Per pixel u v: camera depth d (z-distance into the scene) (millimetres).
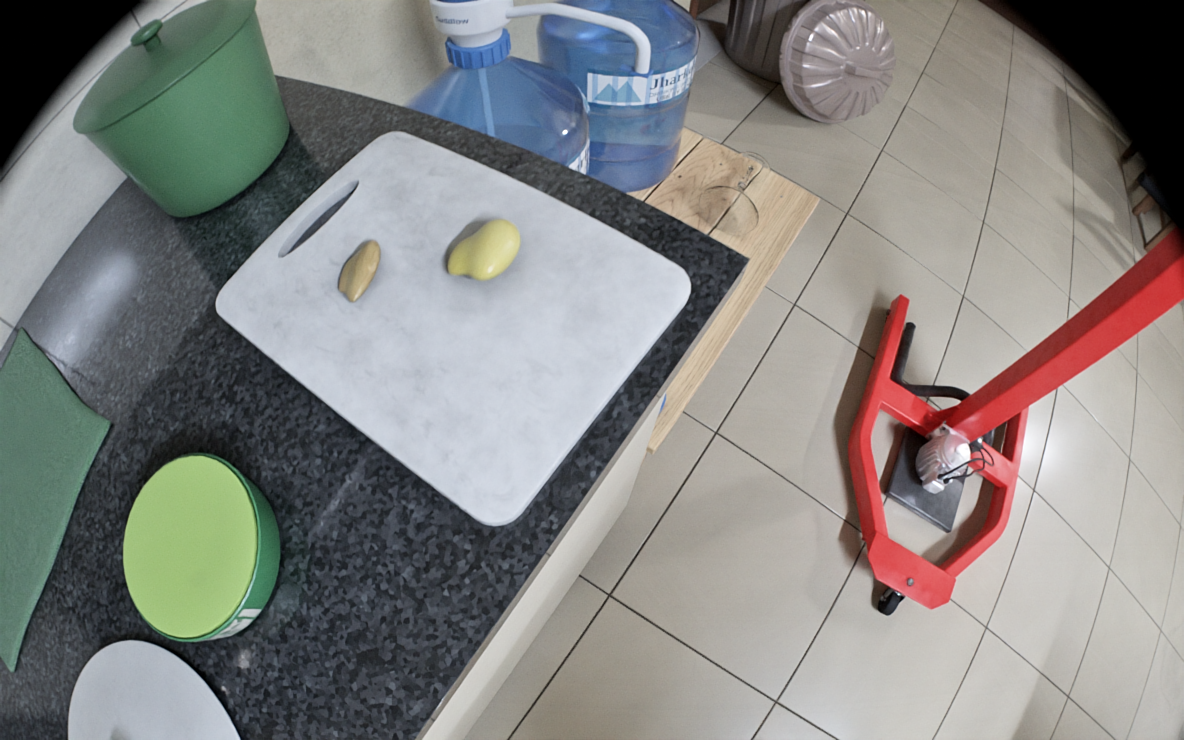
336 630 320
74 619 317
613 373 342
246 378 356
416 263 362
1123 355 1339
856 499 1195
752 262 1014
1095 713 1078
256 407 351
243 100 319
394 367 344
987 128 1569
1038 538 1195
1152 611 1135
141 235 395
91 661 303
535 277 358
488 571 328
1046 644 1132
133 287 380
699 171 1067
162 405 353
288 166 403
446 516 335
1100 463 1243
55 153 309
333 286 359
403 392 340
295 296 358
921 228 1406
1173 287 436
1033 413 1275
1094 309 626
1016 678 1116
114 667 301
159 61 244
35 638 312
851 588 1176
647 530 1206
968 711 1103
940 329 1325
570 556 743
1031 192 1489
